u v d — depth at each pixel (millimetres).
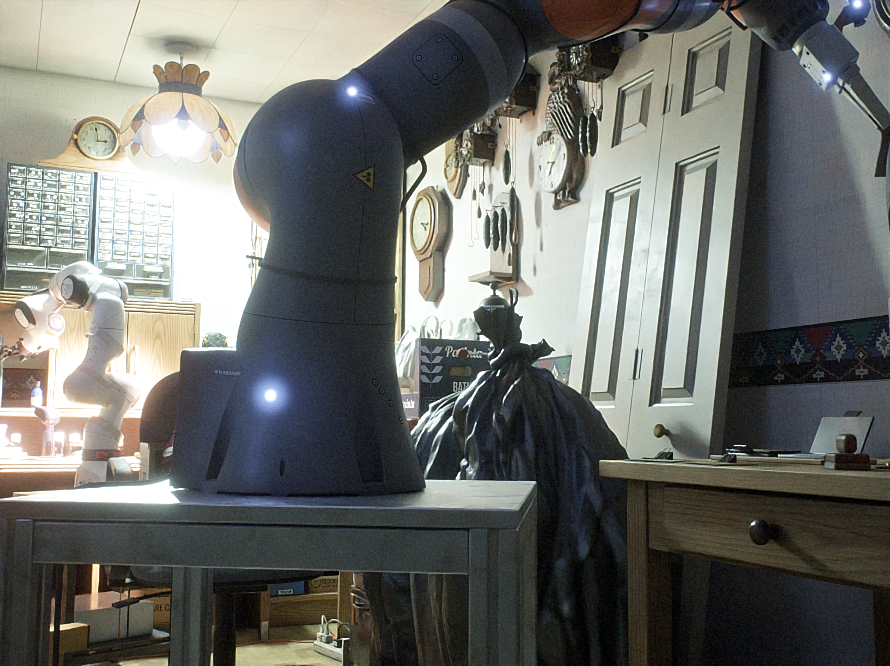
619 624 1727
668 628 1557
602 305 2575
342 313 983
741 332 2286
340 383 970
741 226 2161
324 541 815
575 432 1848
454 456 2164
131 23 3529
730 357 2117
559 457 1833
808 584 2061
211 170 4274
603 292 2583
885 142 1403
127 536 837
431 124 1125
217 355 1024
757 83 2216
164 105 3516
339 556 812
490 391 1903
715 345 2120
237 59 3860
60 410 3658
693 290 2232
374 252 996
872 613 1907
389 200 1001
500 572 792
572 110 2968
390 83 1112
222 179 4291
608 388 2476
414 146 1117
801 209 2130
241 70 3981
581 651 1687
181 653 1231
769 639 2157
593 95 2927
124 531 838
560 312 3044
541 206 3185
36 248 3736
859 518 1154
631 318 2436
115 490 992
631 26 1227
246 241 4312
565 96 2994
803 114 2137
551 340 3086
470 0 1156
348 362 980
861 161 1984
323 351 973
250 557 822
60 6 3391
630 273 2480
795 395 2120
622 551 1735
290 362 970
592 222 2703
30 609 845
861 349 1962
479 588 793
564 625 1684
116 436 3096
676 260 2314
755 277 2252
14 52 3813
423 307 4058
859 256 1977
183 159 4227
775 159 2210
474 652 788
